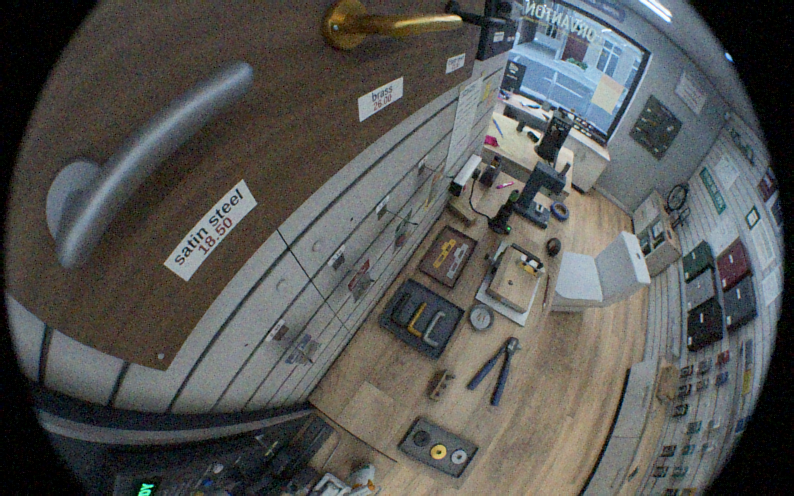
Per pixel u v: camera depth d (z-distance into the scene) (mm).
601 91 1589
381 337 786
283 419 449
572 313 1673
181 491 122
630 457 679
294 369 490
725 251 548
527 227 1019
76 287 52
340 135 232
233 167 146
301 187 226
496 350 760
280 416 452
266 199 193
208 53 77
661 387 822
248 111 130
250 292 266
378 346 771
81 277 56
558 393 1365
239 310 255
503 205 920
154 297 122
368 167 358
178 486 117
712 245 731
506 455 1176
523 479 1057
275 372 411
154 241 109
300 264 332
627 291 1065
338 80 182
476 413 657
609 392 1298
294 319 389
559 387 1387
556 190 855
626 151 1791
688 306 931
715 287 649
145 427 115
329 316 524
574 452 1096
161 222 110
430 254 936
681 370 770
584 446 1104
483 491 1047
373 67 205
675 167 1328
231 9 66
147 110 66
